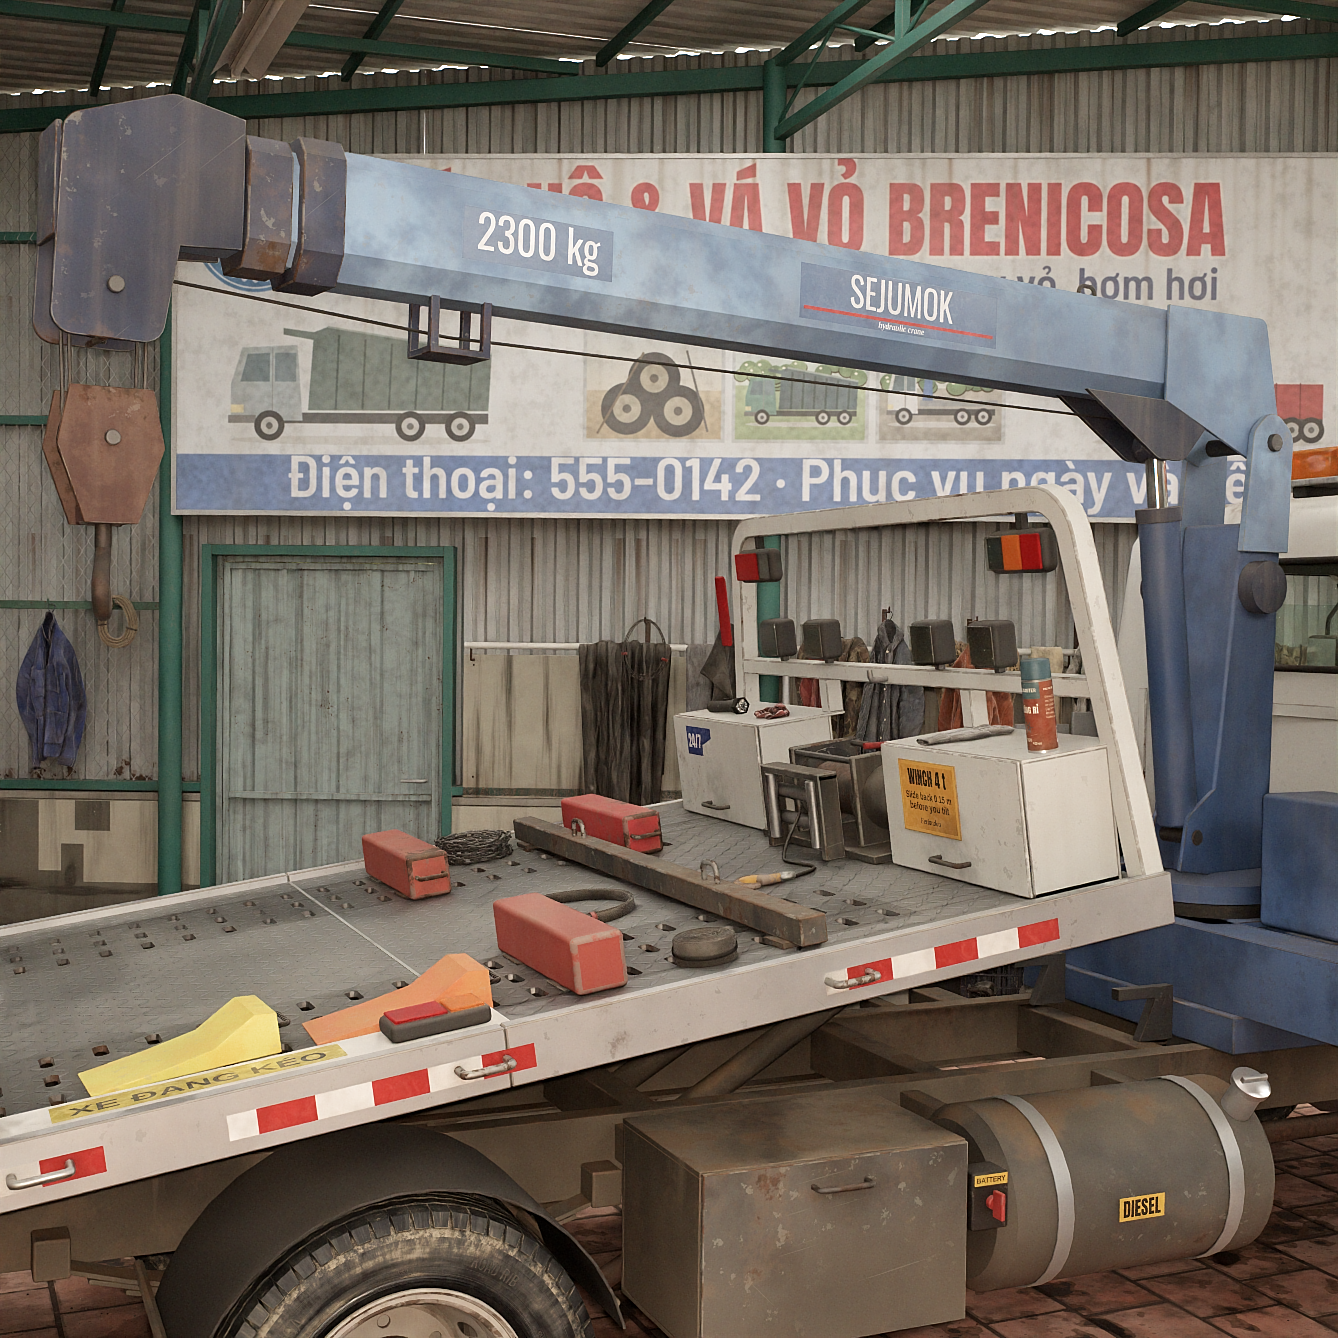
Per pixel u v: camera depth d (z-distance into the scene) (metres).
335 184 3.405
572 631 8.321
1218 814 4.842
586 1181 3.799
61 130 3.160
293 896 4.669
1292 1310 4.569
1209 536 4.955
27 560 8.410
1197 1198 3.794
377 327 8.074
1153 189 7.892
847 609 8.255
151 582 8.408
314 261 3.400
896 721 7.924
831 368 7.978
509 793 8.248
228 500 8.127
